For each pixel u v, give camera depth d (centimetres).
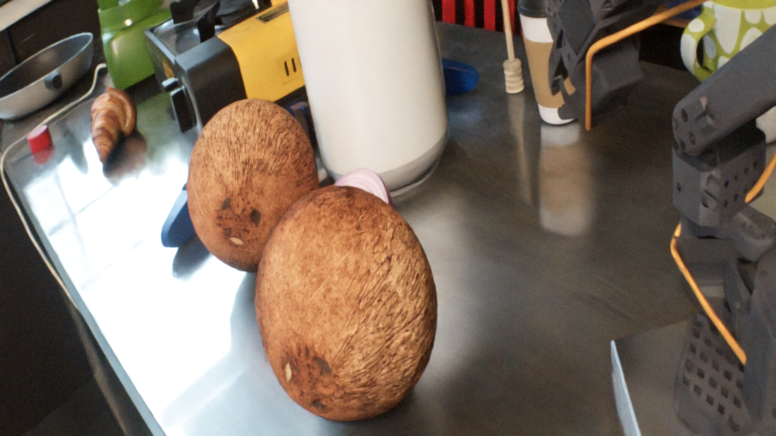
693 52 54.4
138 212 75.9
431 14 62.3
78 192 85.4
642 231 51.5
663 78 69.3
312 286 37.7
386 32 57.5
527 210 57.5
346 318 37.4
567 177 59.7
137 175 84.0
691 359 36.2
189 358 53.4
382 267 38.2
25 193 91.1
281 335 38.3
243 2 93.7
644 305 45.5
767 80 26.7
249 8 94.0
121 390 157.6
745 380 32.5
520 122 69.3
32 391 170.4
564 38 43.6
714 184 33.1
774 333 28.6
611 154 60.8
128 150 91.6
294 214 40.1
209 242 55.5
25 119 120.9
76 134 103.9
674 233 38.5
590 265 50.2
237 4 93.8
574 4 39.2
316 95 61.5
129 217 75.5
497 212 58.4
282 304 38.3
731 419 32.6
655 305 45.2
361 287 37.7
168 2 117.5
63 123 110.8
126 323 59.4
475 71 75.7
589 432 38.9
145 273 65.2
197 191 54.5
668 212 52.4
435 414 43.2
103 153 88.9
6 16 146.0
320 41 58.2
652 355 39.7
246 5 92.7
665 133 61.2
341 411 39.2
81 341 160.7
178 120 78.2
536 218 56.3
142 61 109.2
